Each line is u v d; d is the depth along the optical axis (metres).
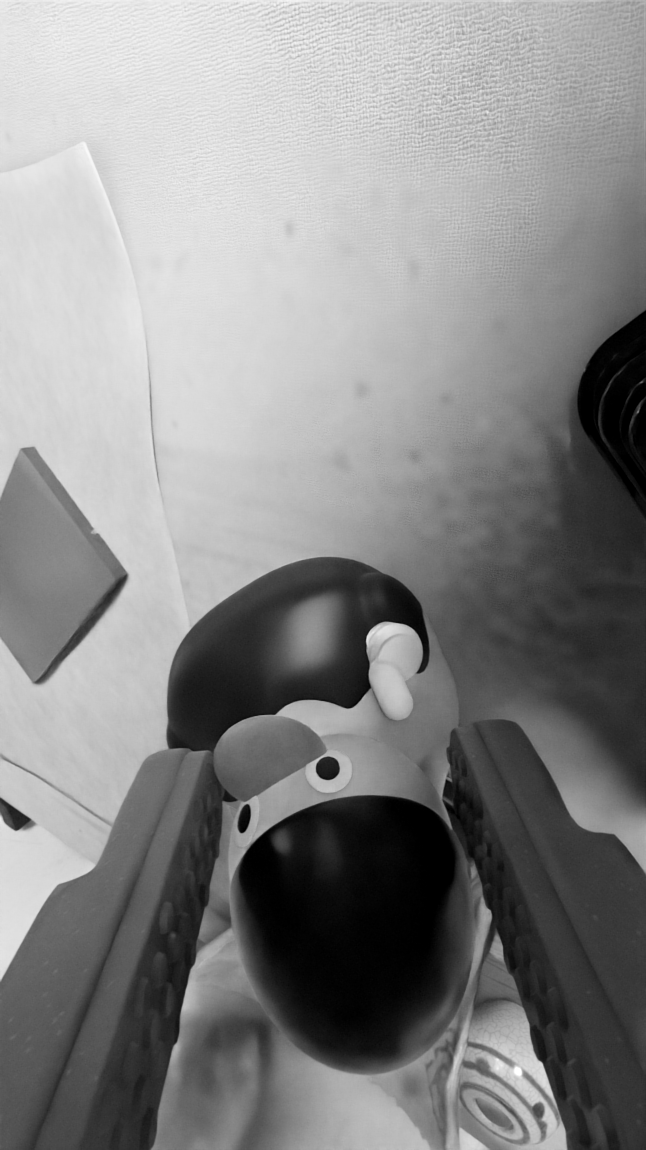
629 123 0.112
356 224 0.148
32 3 0.172
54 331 0.225
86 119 0.179
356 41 0.131
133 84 0.166
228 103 0.153
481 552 0.167
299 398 0.179
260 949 0.071
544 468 0.148
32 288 0.222
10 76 0.188
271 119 0.149
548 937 0.052
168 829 0.070
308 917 0.068
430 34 0.123
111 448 0.235
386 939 0.067
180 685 0.118
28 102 0.188
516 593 0.167
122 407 0.220
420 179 0.136
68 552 0.272
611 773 0.174
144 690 0.303
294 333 0.170
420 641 0.117
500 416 0.148
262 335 0.177
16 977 0.052
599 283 0.125
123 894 0.060
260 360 0.181
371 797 0.079
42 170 0.193
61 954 0.054
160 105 0.164
